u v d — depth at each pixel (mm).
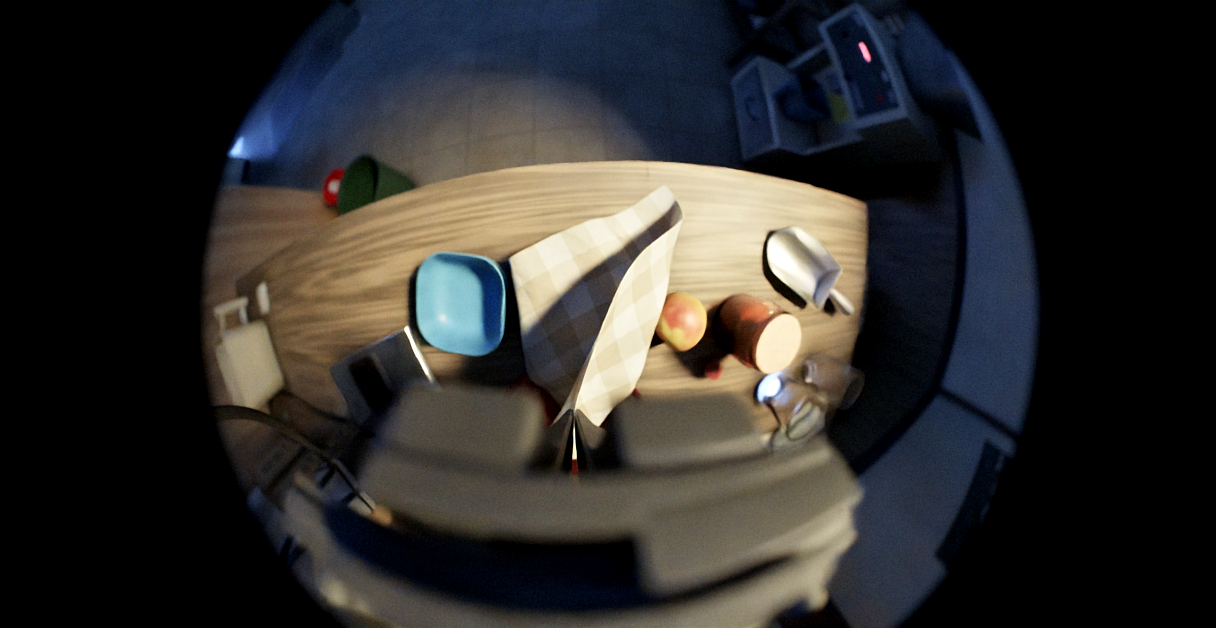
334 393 249
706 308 310
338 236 206
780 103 711
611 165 253
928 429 358
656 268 226
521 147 896
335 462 116
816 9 330
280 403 216
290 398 224
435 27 584
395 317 250
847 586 141
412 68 648
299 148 528
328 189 554
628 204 267
